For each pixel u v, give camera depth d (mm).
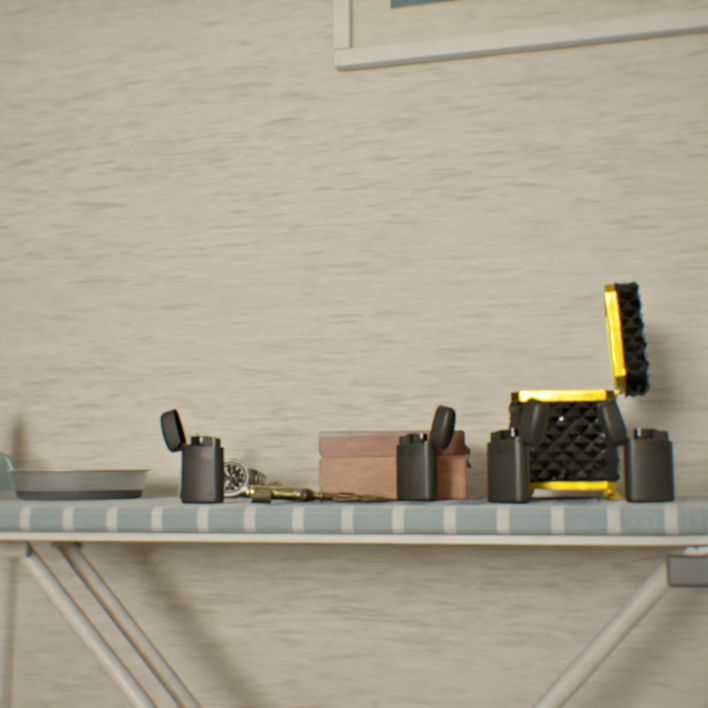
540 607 1390
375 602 1446
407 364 1462
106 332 1582
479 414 1431
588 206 1416
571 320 1410
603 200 1412
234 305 1533
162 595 1526
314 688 1458
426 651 1423
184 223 1564
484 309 1441
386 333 1473
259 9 1561
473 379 1437
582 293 1409
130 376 1566
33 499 1333
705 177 1381
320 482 1216
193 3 1589
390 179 1489
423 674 1422
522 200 1439
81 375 1587
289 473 1492
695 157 1386
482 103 1464
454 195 1464
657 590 1121
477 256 1449
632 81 1415
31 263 1623
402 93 1495
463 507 1005
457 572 1421
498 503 1055
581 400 1136
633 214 1400
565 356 1408
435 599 1426
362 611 1450
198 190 1562
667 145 1396
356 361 1480
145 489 1546
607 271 1403
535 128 1443
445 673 1415
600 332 1399
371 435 1216
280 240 1523
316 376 1493
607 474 1124
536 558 1397
